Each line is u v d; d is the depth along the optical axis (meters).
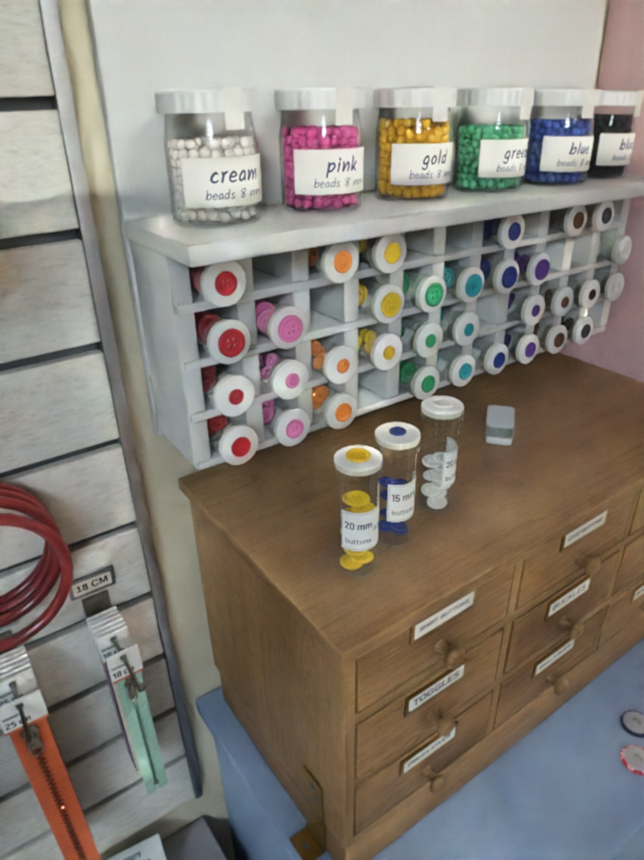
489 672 0.635
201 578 0.739
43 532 0.512
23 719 0.546
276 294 0.554
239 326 0.516
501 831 0.674
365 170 0.659
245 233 0.471
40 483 0.576
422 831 0.677
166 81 0.510
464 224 0.674
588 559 0.638
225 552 0.634
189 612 0.773
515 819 0.686
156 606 0.711
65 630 0.663
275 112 0.576
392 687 0.531
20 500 0.526
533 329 0.801
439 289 0.633
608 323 0.924
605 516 0.649
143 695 0.649
